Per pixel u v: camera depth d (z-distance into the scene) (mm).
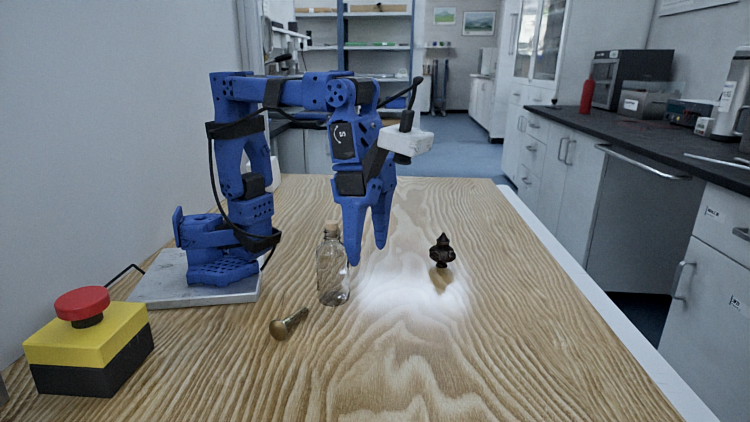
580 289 529
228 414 336
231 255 544
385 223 433
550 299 501
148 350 402
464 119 8241
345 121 372
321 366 389
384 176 396
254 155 502
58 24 434
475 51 8794
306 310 462
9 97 382
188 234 505
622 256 1786
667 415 336
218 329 443
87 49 476
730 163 1118
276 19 3346
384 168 395
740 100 1373
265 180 514
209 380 372
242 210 484
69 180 455
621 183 1682
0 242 377
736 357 973
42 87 417
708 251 1074
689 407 347
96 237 499
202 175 769
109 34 511
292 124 1542
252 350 411
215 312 474
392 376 377
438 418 333
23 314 403
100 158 502
